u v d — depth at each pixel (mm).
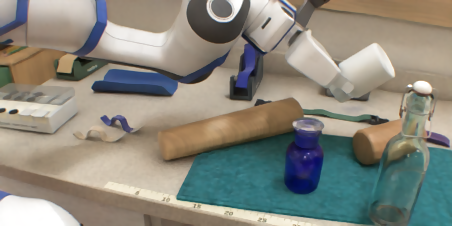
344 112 877
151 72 986
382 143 660
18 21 445
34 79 1105
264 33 596
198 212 605
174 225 771
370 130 672
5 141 778
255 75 974
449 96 936
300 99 931
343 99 689
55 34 494
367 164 683
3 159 721
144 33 645
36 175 689
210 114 866
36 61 1097
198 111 878
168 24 1108
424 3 848
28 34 480
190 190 637
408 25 906
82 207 722
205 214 602
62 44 521
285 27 579
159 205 624
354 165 694
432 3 841
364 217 579
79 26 506
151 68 662
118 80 1008
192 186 646
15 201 304
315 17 973
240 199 619
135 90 947
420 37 910
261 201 615
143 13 1113
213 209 606
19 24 457
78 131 789
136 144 764
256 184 650
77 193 675
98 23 532
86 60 1145
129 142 770
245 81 897
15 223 284
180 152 693
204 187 644
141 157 726
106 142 771
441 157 715
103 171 689
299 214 589
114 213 700
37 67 1107
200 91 968
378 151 659
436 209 589
